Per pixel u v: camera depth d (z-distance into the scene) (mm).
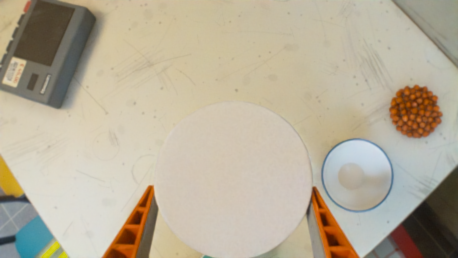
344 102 630
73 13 635
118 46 674
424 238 1272
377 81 632
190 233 171
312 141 622
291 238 597
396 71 633
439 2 570
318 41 651
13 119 663
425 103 600
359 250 586
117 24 682
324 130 624
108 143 643
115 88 660
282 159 174
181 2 681
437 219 1219
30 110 664
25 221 1374
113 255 152
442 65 630
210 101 645
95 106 657
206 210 172
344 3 661
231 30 665
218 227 172
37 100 612
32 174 642
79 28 633
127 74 663
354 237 590
